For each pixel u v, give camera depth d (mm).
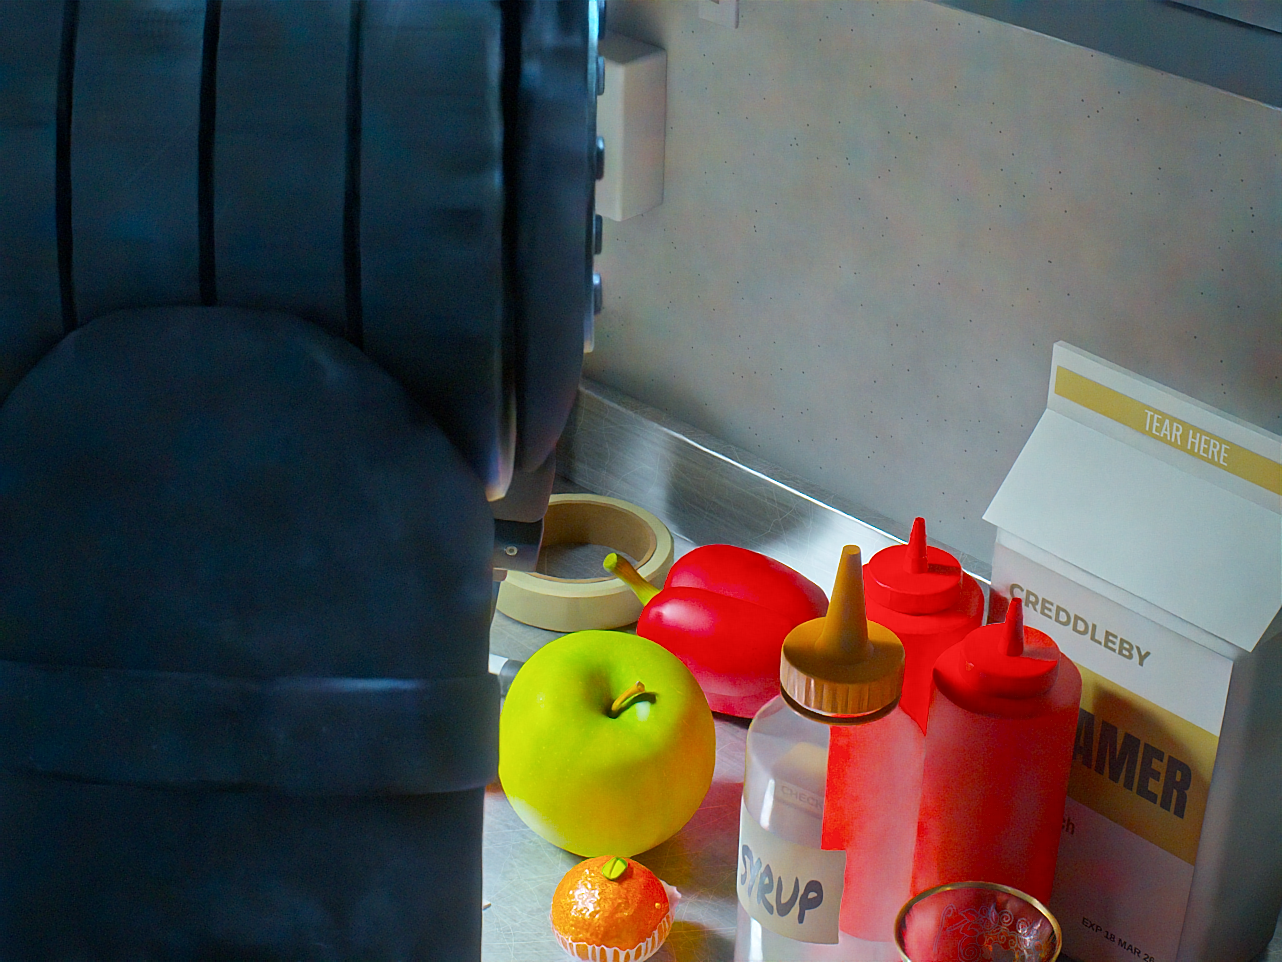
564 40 321
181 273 308
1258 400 985
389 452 310
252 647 300
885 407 1138
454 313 311
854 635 822
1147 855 869
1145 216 1004
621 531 1208
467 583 320
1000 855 842
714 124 1171
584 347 350
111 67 307
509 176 338
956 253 1083
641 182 1191
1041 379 1066
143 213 306
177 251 308
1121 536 861
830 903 835
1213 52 639
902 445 1136
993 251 1067
